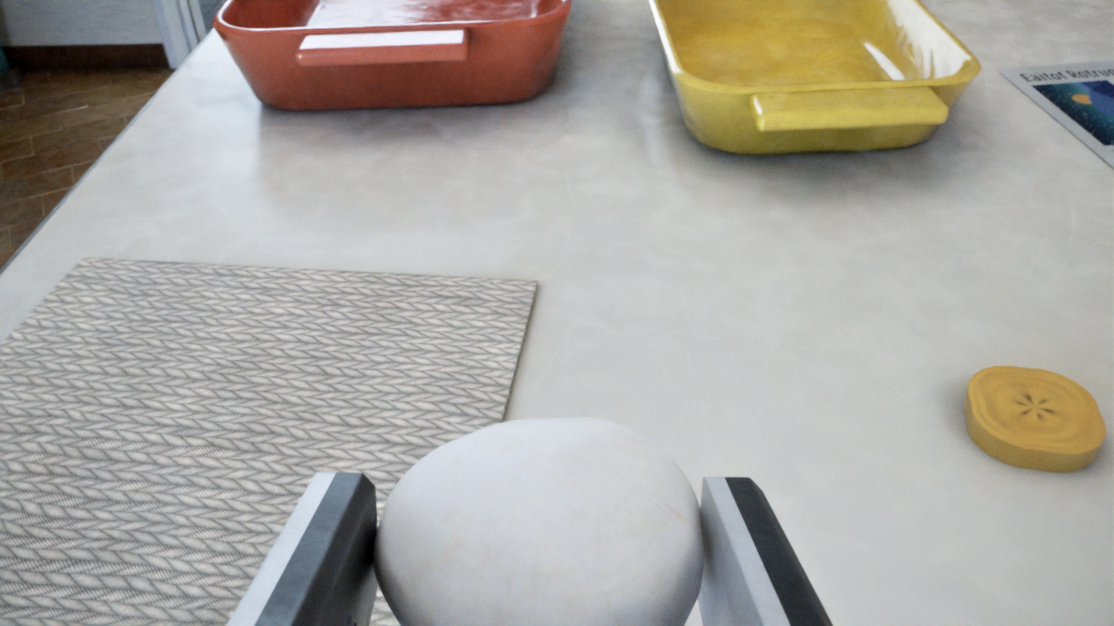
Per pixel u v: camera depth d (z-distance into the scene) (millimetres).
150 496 312
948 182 468
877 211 448
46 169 2162
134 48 2581
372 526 144
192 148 519
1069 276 402
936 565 286
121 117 2374
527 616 121
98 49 2586
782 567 120
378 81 532
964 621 270
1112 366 356
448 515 131
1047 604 274
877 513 302
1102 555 287
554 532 126
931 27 521
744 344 372
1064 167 477
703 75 562
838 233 434
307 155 509
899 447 325
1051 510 301
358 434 333
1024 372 340
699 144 507
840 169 481
